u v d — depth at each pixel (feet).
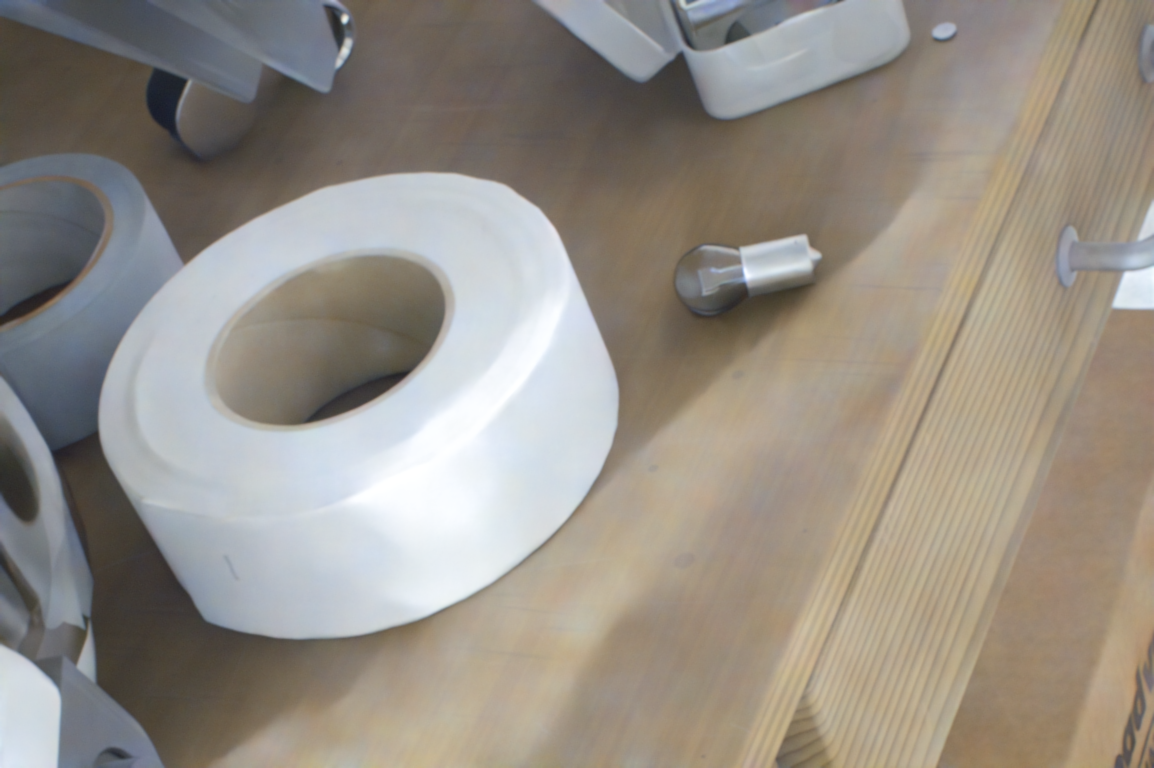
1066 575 4.105
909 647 2.936
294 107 3.541
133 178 3.271
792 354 2.935
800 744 2.795
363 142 3.441
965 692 4.018
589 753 2.652
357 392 3.122
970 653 3.094
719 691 2.652
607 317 3.071
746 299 3.017
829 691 2.763
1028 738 3.927
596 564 2.819
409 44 3.553
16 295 3.437
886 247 3.001
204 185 3.488
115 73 3.730
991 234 3.030
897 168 3.083
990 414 3.087
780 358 2.937
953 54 3.187
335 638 2.868
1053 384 3.257
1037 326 3.194
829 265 3.011
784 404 2.888
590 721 2.679
